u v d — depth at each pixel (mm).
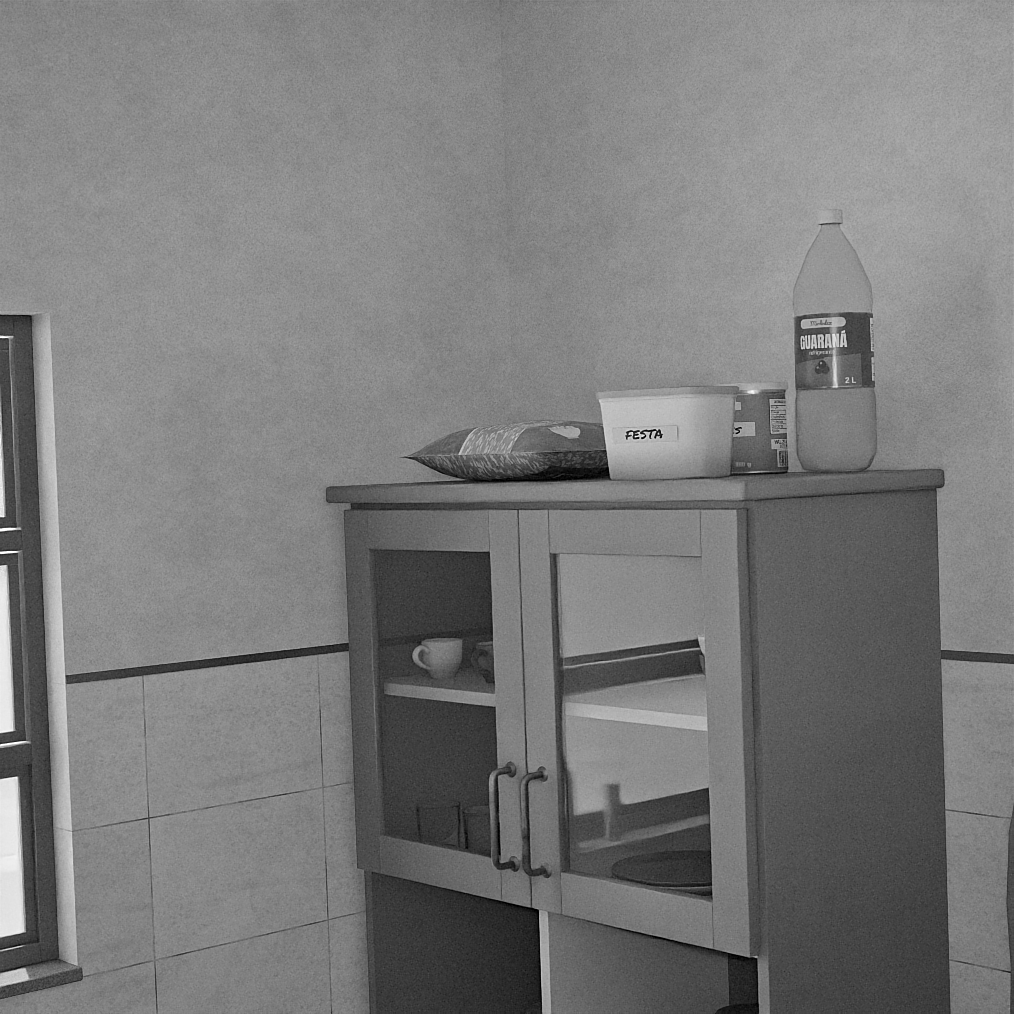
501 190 3091
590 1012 2612
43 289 2544
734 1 2718
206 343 2715
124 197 2626
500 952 3018
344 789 2879
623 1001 2655
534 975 3067
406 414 2959
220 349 2731
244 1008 2758
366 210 2907
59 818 2596
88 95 2589
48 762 2604
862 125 2561
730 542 2257
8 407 2573
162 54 2667
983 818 2469
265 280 2783
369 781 2804
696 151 2785
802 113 2636
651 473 2412
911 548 2460
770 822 2273
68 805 2575
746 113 2711
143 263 2647
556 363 3027
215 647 2725
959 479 2473
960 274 2457
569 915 2496
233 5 2746
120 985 2622
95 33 2596
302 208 2827
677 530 2321
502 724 2577
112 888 2613
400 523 2722
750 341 2726
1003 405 2418
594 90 2936
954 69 2449
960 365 2463
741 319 2736
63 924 2602
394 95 2943
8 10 2510
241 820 2755
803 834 2315
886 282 2544
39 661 2595
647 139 2857
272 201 2791
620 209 2906
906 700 2453
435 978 2929
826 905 2344
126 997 2628
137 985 2639
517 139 3071
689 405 2373
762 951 2277
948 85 2457
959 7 2438
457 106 3029
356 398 2894
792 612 2301
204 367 2713
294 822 2817
